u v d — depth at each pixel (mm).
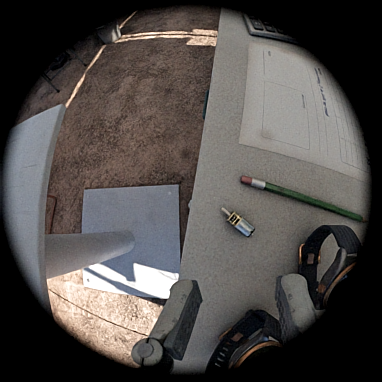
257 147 157
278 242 137
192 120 1003
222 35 204
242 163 156
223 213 149
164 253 843
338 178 141
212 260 141
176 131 998
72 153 1064
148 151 990
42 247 142
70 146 1081
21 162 162
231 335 119
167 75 1116
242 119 165
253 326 116
